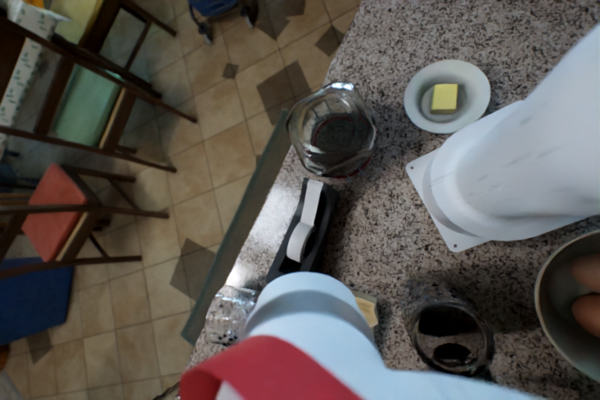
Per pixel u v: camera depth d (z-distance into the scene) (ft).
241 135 4.965
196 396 0.350
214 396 0.374
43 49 3.746
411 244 1.094
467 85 1.053
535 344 0.924
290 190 1.305
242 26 5.242
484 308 0.986
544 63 1.006
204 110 5.335
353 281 1.156
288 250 1.065
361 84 1.242
